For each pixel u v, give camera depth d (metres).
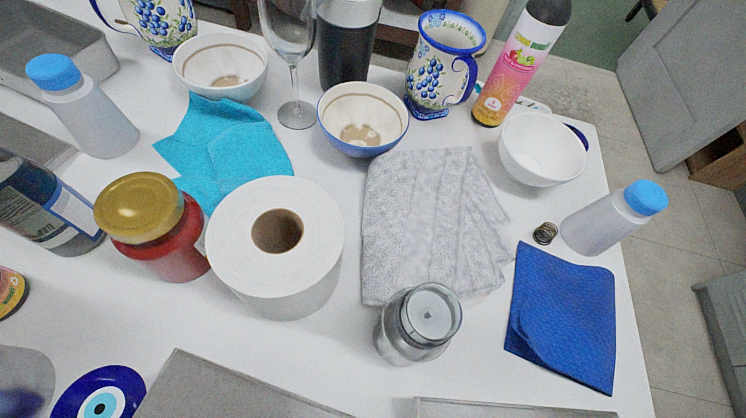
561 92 1.809
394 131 0.428
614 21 2.362
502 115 0.473
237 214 0.260
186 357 0.241
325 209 0.274
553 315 0.350
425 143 0.463
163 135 0.405
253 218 0.260
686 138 1.449
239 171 0.382
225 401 0.231
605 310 0.346
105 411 0.254
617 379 0.332
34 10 0.429
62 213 0.272
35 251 0.314
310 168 0.412
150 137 0.401
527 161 0.463
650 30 1.821
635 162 1.600
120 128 0.366
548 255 0.390
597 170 0.486
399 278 0.327
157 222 0.238
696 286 1.251
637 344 0.355
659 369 1.084
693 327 1.183
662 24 1.701
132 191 0.249
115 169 0.372
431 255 0.334
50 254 0.315
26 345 0.275
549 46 0.378
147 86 0.443
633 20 2.419
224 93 0.388
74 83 0.310
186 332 0.298
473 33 0.414
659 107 1.624
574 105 1.765
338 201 0.393
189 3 0.431
